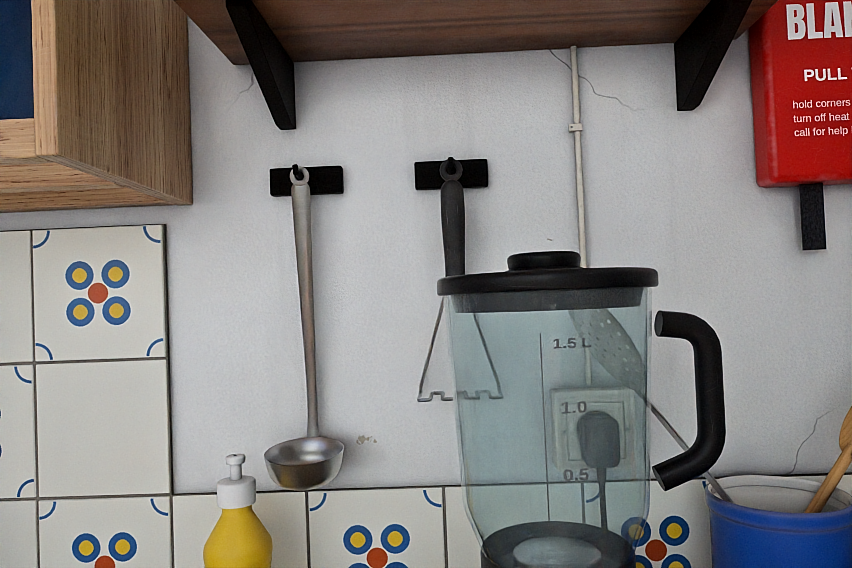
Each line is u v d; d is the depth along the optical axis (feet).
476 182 2.324
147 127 2.052
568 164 2.361
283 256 2.385
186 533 2.339
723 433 1.421
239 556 1.962
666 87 2.358
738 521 1.871
